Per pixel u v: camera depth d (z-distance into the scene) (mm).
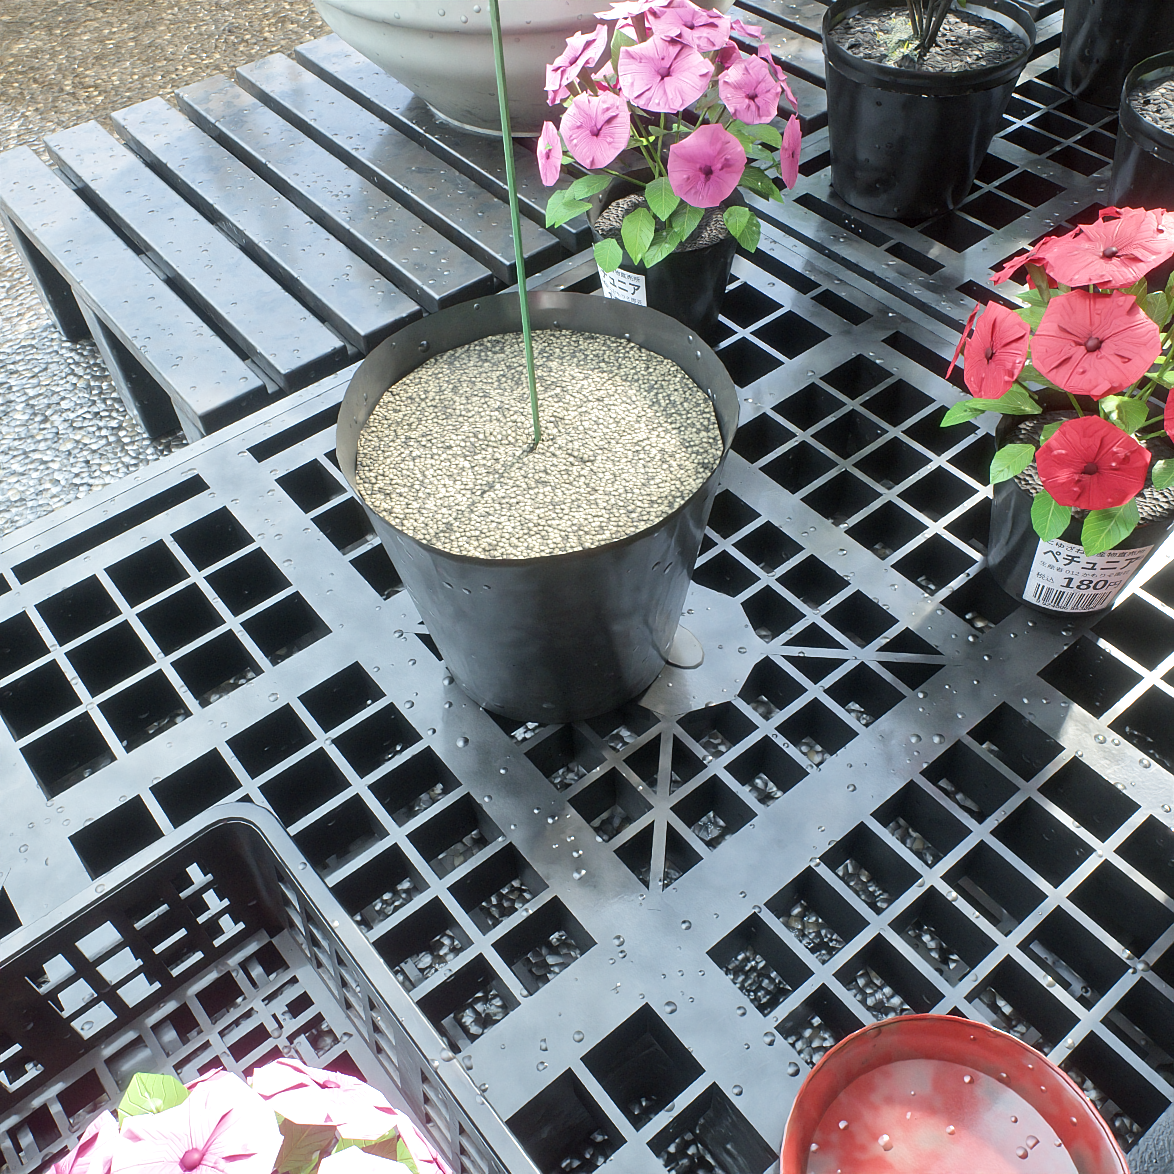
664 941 509
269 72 1086
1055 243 532
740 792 557
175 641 680
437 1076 399
